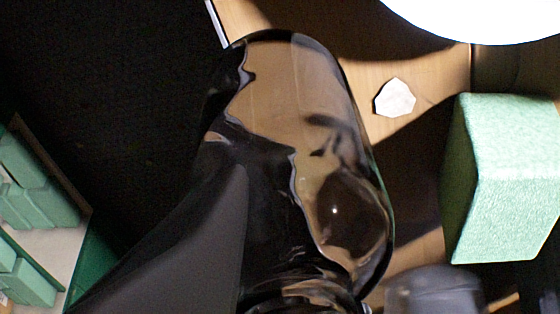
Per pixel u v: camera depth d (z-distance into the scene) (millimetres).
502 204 296
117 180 1903
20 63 1472
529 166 277
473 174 285
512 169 278
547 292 394
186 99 1564
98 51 1432
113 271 66
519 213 303
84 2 1298
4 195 1737
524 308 413
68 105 1609
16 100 1565
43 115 1652
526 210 300
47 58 1455
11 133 1530
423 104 342
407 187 411
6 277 1442
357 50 312
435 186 408
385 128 362
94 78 1514
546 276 403
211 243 50
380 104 343
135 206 2027
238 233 58
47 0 1289
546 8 242
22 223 1855
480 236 324
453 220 336
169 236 63
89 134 1713
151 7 1311
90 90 1553
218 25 305
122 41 1402
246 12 296
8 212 1804
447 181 357
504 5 255
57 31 1375
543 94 320
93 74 1501
